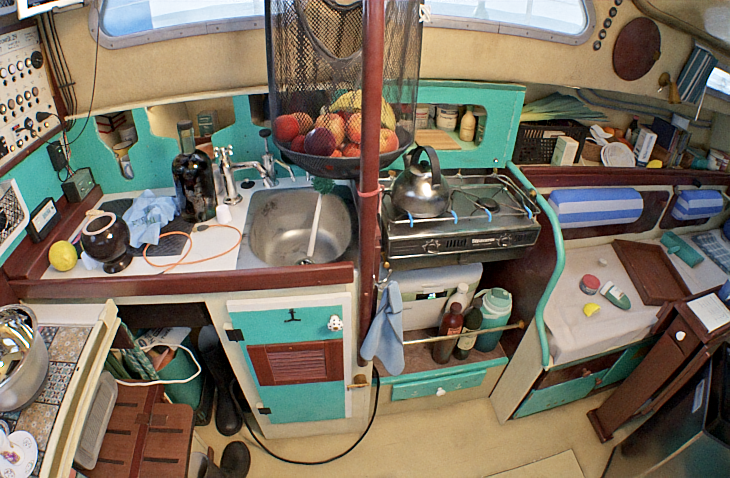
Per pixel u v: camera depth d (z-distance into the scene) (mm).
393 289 763
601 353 1036
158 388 840
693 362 766
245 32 851
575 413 1284
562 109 1359
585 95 1562
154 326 927
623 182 1197
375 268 771
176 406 799
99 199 1011
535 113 1326
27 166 721
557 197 1139
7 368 499
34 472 364
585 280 1145
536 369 1045
